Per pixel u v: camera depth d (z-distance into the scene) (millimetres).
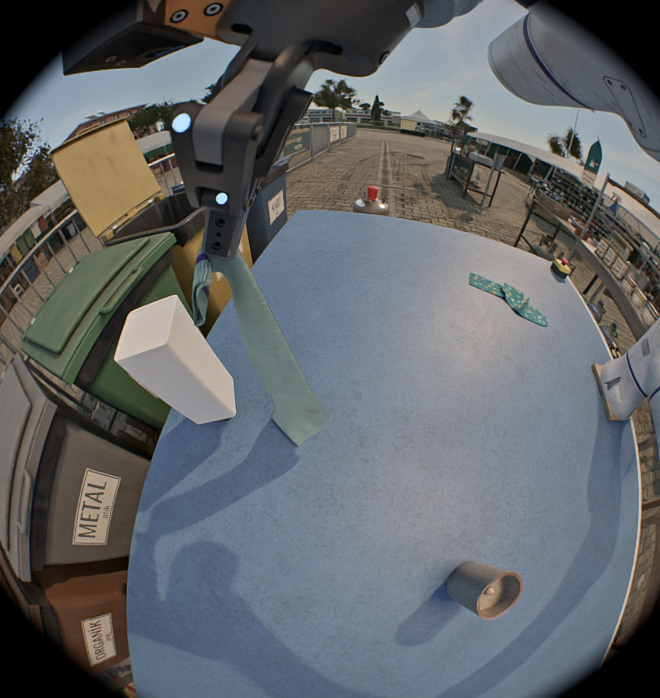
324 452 359
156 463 323
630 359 296
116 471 428
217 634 147
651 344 215
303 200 2797
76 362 283
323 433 377
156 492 292
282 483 327
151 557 215
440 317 531
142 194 756
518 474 317
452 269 653
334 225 797
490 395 413
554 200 1305
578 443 329
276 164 1004
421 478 331
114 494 400
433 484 324
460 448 356
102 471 373
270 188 1080
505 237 2475
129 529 424
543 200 1418
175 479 312
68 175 309
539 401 399
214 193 75
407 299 563
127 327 193
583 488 266
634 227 3793
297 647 154
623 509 186
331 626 186
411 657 131
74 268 462
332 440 370
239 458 346
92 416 1017
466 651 116
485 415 389
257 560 251
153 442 995
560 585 148
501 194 4241
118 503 408
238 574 232
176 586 193
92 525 276
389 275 618
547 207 1381
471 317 535
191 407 277
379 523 292
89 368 327
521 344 489
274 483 327
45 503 141
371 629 180
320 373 443
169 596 175
